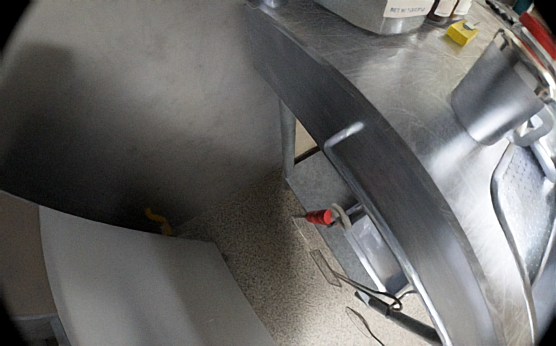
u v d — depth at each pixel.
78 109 0.230
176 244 0.482
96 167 0.350
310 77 0.215
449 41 0.193
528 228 0.190
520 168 0.227
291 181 0.868
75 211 0.390
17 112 0.135
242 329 0.506
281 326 0.840
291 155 0.666
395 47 0.179
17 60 0.090
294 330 0.831
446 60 0.177
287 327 0.837
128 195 0.502
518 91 0.076
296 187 0.859
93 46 0.175
